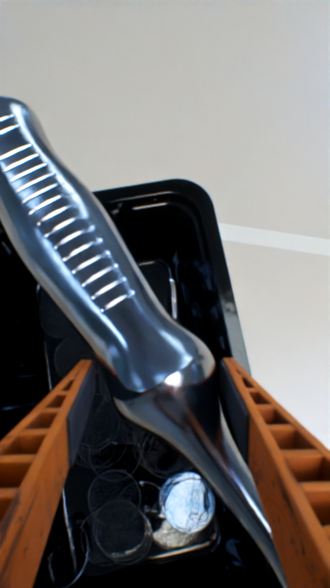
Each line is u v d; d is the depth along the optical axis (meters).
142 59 0.360
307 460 0.096
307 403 0.306
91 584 0.274
